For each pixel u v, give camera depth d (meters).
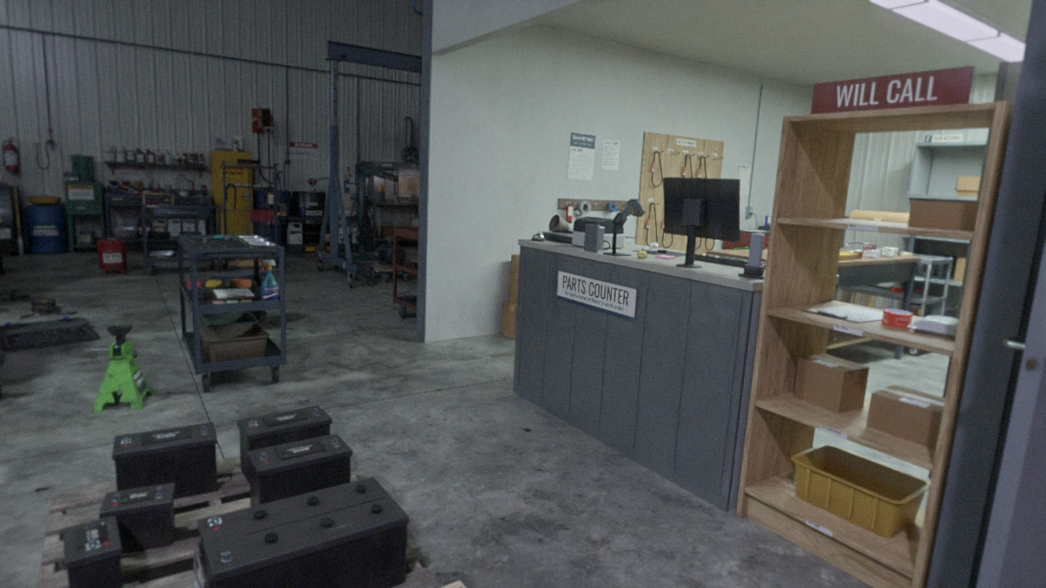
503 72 5.011
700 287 2.600
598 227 3.130
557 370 3.492
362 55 7.559
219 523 1.679
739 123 6.798
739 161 6.908
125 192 9.327
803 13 4.452
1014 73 2.599
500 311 5.397
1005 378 1.690
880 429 2.163
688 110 6.306
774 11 4.442
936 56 5.515
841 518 2.281
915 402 2.097
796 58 5.899
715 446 2.578
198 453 2.212
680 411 2.732
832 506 2.303
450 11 4.307
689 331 2.664
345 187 10.906
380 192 11.859
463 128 4.892
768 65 6.281
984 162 2.704
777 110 7.146
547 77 5.261
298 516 1.740
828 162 2.438
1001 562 1.398
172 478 2.180
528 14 3.520
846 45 5.302
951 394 1.842
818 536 2.259
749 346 2.444
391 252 7.706
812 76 6.723
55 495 2.182
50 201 8.671
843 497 2.260
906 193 6.798
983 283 1.723
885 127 2.260
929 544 1.931
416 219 11.841
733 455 2.511
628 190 6.019
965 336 1.806
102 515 1.819
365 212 8.599
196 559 1.659
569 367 3.385
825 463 2.564
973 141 5.847
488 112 4.995
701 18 4.719
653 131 6.076
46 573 1.790
